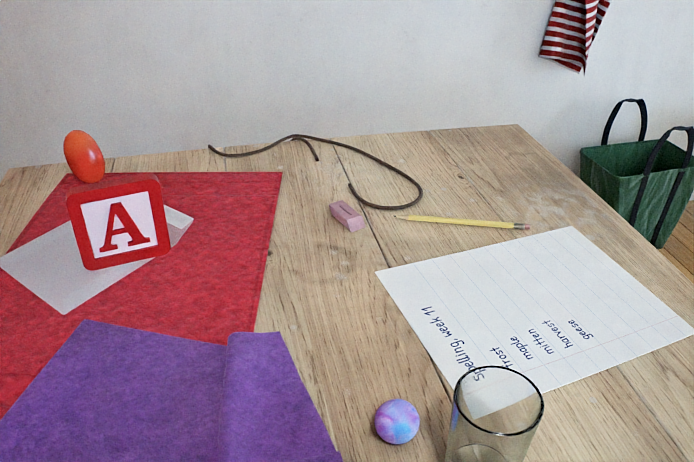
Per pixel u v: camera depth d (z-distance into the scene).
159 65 1.582
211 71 1.625
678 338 0.554
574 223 0.739
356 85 1.746
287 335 0.561
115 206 0.604
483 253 0.679
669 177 1.806
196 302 0.592
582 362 0.529
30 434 0.441
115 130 1.649
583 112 1.978
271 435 0.457
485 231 0.721
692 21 1.878
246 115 1.718
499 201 0.784
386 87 1.771
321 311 0.591
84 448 0.435
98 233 0.614
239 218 0.730
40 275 0.622
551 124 1.975
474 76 1.815
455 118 1.880
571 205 0.778
